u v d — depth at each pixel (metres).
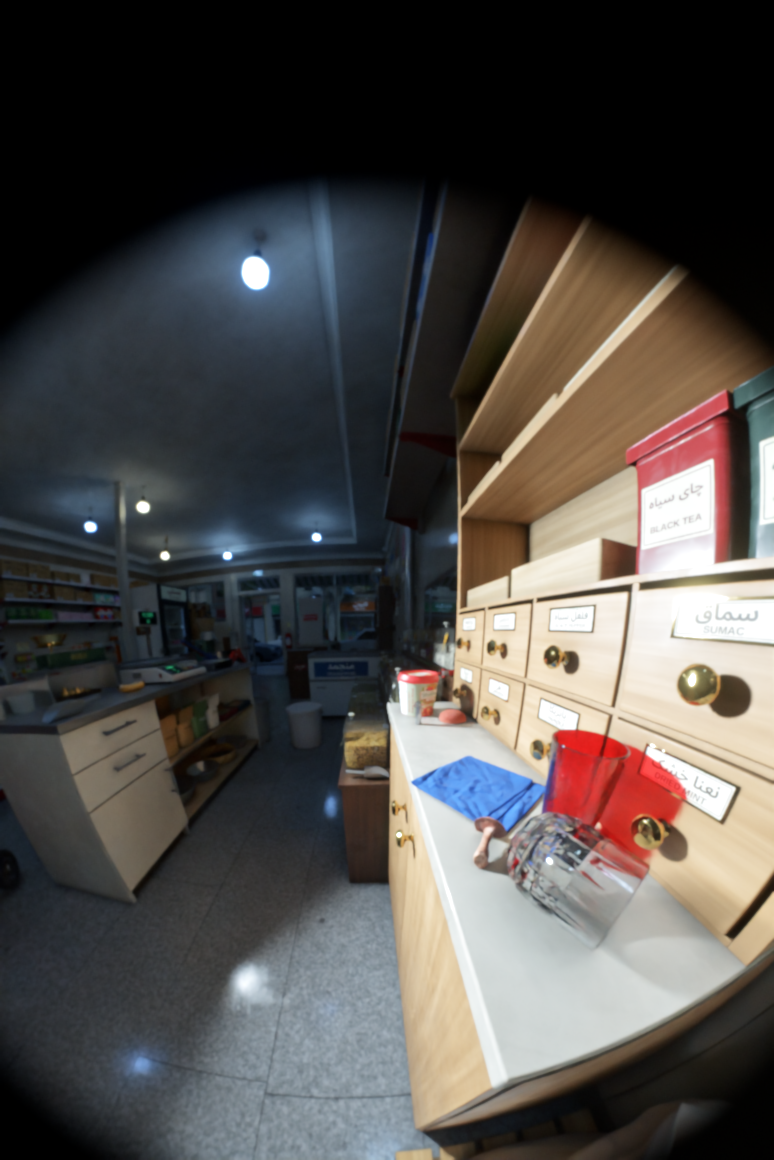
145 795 1.037
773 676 0.105
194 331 0.967
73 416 1.268
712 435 0.128
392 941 0.852
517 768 0.432
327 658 3.213
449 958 0.228
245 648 5.740
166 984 0.609
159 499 3.022
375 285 0.790
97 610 4.164
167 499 3.077
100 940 0.682
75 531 3.190
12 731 0.623
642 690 0.218
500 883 0.219
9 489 1.710
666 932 0.139
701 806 0.153
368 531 5.003
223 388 1.498
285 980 0.696
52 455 1.565
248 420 1.930
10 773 0.673
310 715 2.502
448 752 0.504
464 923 0.184
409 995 0.466
